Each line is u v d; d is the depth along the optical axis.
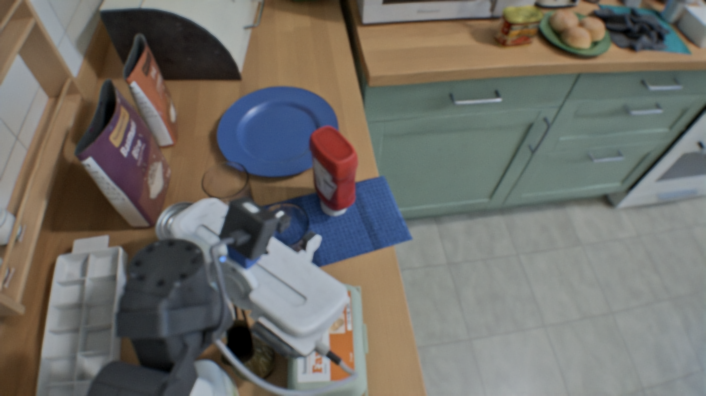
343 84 0.905
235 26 0.900
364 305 0.623
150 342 0.292
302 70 0.929
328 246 0.675
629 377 1.386
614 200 1.765
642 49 1.000
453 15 1.026
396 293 0.634
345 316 0.542
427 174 1.375
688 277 1.609
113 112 0.629
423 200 1.515
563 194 1.615
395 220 0.705
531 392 1.367
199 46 0.828
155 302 0.278
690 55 1.017
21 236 0.548
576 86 1.099
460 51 0.979
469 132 1.219
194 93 0.882
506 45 0.979
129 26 0.782
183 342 0.326
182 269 0.305
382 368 0.571
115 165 0.565
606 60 0.981
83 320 0.578
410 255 1.663
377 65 0.944
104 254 0.646
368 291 0.635
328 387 0.338
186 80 0.903
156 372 0.293
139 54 0.731
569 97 1.134
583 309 1.537
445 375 1.403
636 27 1.026
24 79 0.650
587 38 0.957
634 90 1.141
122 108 0.583
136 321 0.273
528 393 1.365
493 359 1.434
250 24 0.996
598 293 1.574
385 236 0.687
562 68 0.981
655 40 0.998
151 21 0.775
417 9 0.999
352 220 0.704
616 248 1.689
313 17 1.050
